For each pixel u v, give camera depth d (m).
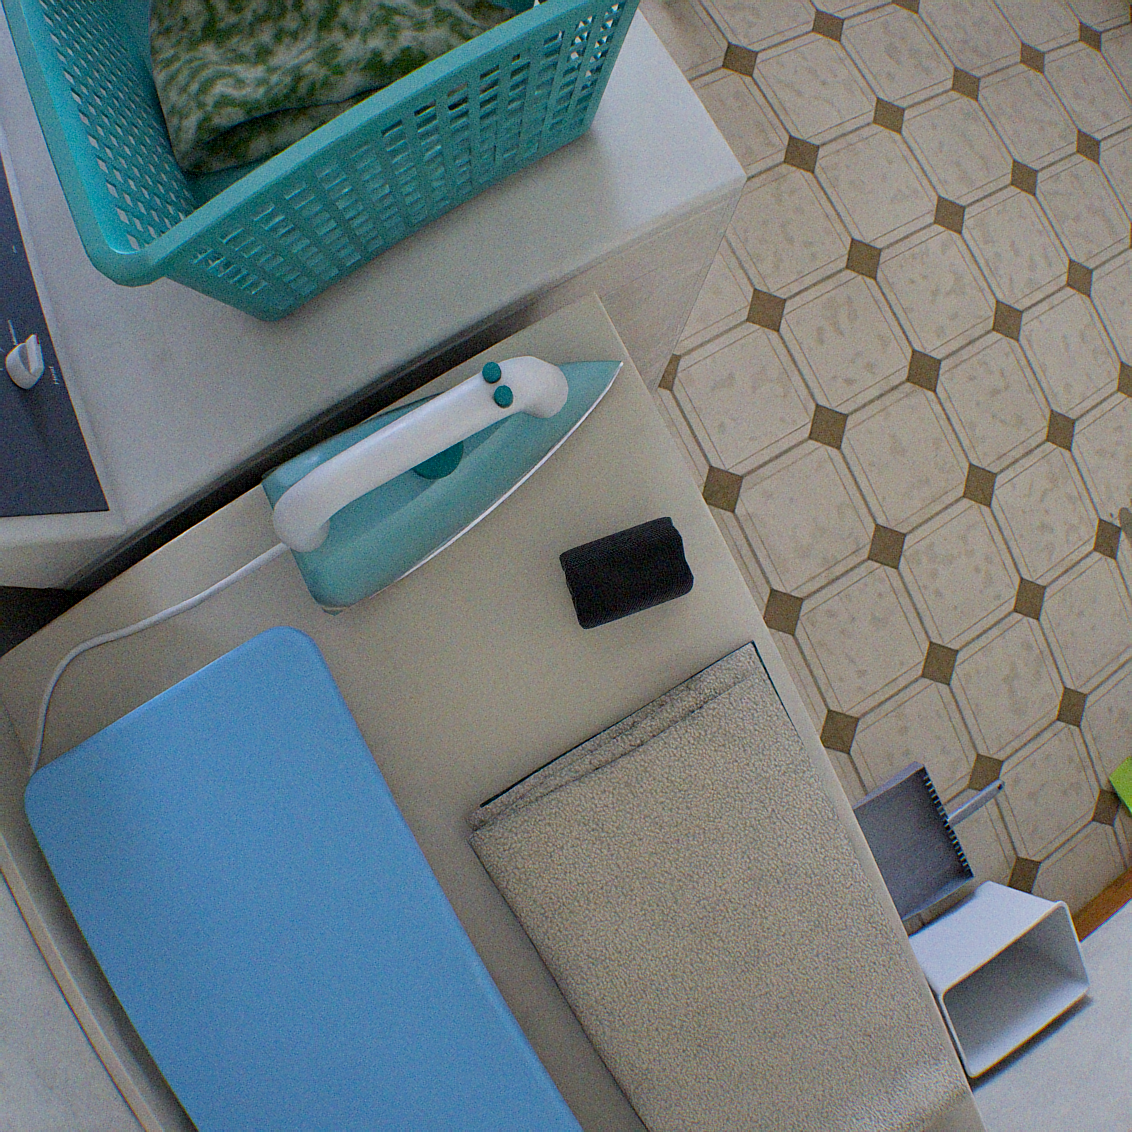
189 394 0.724
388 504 0.646
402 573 0.712
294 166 0.468
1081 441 1.642
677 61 1.688
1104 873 1.590
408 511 0.648
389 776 0.710
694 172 0.734
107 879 0.622
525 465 0.696
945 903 1.590
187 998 0.616
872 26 1.696
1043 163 1.678
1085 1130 1.017
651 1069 0.651
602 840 0.669
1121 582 1.625
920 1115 0.623
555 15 0.473
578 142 0.736
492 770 0.710
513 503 0.722
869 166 1.675
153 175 0.621
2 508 0.579
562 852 0.668
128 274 0.465
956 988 1.553
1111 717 1.609
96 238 0.466
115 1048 0.612
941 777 1.605
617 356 0.729
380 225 0.663
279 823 0.624
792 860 0.664
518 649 0.715
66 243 0.733
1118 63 1.698
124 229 0.506
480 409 0.586
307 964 0.618
